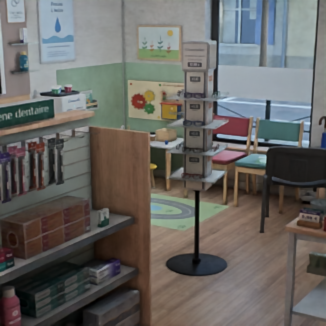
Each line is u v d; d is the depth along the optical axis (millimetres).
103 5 6465
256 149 6159
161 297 4087
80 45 6270
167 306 3963
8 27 5445
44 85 5942
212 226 5408
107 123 6808
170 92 6651
